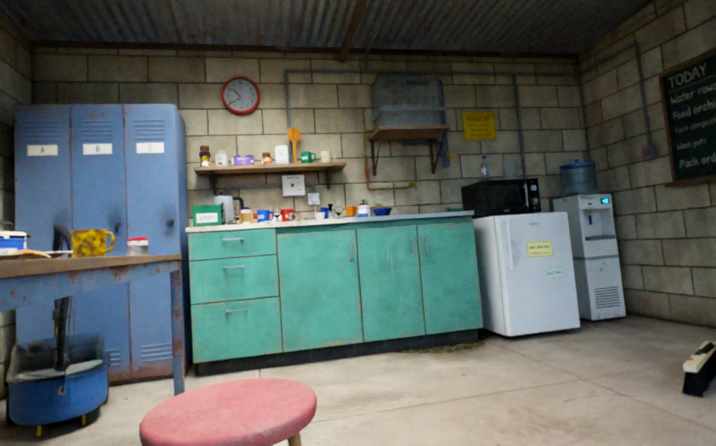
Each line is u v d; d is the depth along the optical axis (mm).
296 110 3368
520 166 3728
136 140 2704
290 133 3263
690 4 2927
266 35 3247
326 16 3108
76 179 2613
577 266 3460
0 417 2163
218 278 2654
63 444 1782
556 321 2978
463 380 2209
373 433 1673
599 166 3770
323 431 1724
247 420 701
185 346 2707
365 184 3426
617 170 3586
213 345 2612
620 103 3522
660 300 3264
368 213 3055
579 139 3877
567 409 1763
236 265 2684
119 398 2324
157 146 2726
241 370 2687
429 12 3166
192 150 3178
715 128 2798
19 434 1923
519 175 3717
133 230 2651
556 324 2976
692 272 3012
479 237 3222
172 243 2690
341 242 2834
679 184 2969
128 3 2783
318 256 2794
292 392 820
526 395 1946
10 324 2586
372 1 2980
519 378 2178
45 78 3021
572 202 3477
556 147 3820
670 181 3135
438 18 3252
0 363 2467
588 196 3431
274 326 2695
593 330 3067
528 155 3754
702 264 2941
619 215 3590
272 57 3370
